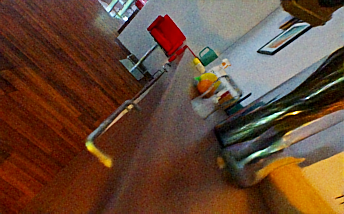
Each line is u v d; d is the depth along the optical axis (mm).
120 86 1850
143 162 105
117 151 194
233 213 161
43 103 1001
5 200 634
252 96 920
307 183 261
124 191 81
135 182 90
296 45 1013
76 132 1056
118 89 1778
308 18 359
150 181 100
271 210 268
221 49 2437
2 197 632
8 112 825
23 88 961
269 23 1856
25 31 1245
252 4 2157
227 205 162
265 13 2180
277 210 262
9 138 763
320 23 358
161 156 125
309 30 1044
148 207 87
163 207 95
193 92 394
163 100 203
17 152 754
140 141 122
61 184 334
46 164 815
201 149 201
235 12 2218
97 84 1540
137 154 106
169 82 290
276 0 2107
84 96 1311
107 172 154
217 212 139
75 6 2222
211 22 2305
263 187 305
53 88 1126
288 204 258
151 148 121
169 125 171
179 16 2324
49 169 812
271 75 949
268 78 947
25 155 771
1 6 1211
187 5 2255
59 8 1855
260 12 2183
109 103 1506
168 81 316
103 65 1841
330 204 237
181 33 2357
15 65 1010
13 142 765
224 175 208
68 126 1038
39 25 1412
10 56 1021
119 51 2463
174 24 2309
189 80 459
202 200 132
